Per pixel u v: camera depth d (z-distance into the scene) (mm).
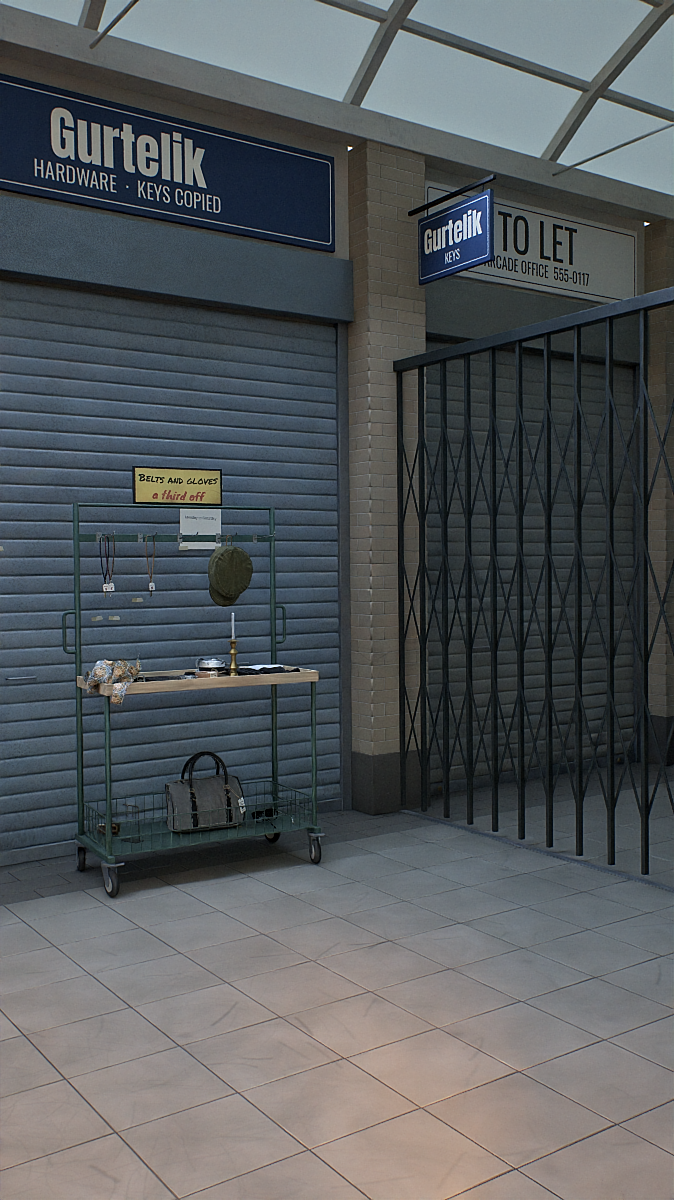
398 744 5458
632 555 6728
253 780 5219
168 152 4837
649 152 6281
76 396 4686
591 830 5039
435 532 5825
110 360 4767
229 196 5013
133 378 4829
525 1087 2573
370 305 5314
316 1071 2663
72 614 4688
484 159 5689
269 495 5238
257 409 5191
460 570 5939
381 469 5369
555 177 5983
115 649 4802
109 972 3328
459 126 5635
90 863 4562
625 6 5308
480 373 5988
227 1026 2928
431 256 5289
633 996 3106
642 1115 2440
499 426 6073
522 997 3105
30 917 3864
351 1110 2472
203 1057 2746
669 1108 2471
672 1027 2898
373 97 5304
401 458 5414
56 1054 2775
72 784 4701
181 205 4876
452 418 5879
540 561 6271
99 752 4769
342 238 5408
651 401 6657
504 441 6096
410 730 5424
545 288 6165
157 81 4639
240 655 5163
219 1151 2307
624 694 6697
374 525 5353
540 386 6248
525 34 5296
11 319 4523
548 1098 2519
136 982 3246
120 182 4711
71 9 4447
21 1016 3012
